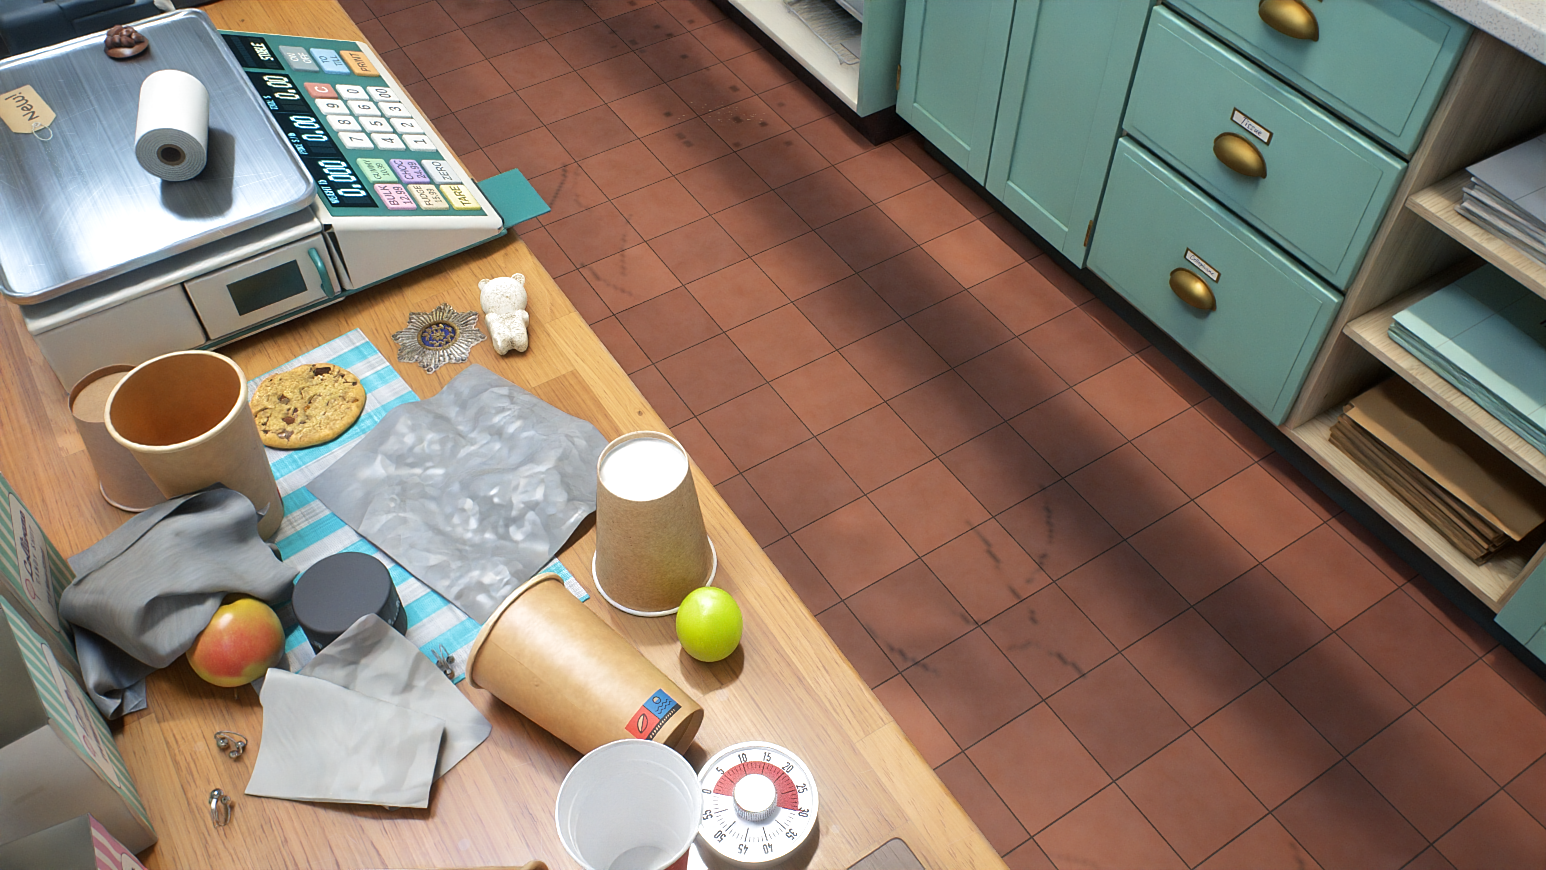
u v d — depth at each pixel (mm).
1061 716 1853
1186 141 1960
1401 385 1999
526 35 3003
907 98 2574
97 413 895
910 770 811
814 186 2642
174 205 996
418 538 916
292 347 1053
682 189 2634
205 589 807
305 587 837
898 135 2748
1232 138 1869
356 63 1243
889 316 2392
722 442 2189
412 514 930
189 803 795
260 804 795
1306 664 1911
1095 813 1757
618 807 742
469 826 786
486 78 2889
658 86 2871
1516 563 1889
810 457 2168
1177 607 1976
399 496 939
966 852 777
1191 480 2140
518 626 784
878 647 1927
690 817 704
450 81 2880
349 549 919
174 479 837
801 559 2031
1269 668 1906
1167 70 1933
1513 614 1803
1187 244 2054
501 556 907
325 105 1156
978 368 2306
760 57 2948
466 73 2901
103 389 910
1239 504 2107
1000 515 2090
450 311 1077
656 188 2636
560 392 1022
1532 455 1711
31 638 731
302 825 786
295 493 952
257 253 998
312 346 1054
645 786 731
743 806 760
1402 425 1944
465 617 882
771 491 2120
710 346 2339
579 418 990
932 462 2162
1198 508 2101
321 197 1040
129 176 1019
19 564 783
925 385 2278
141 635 795
